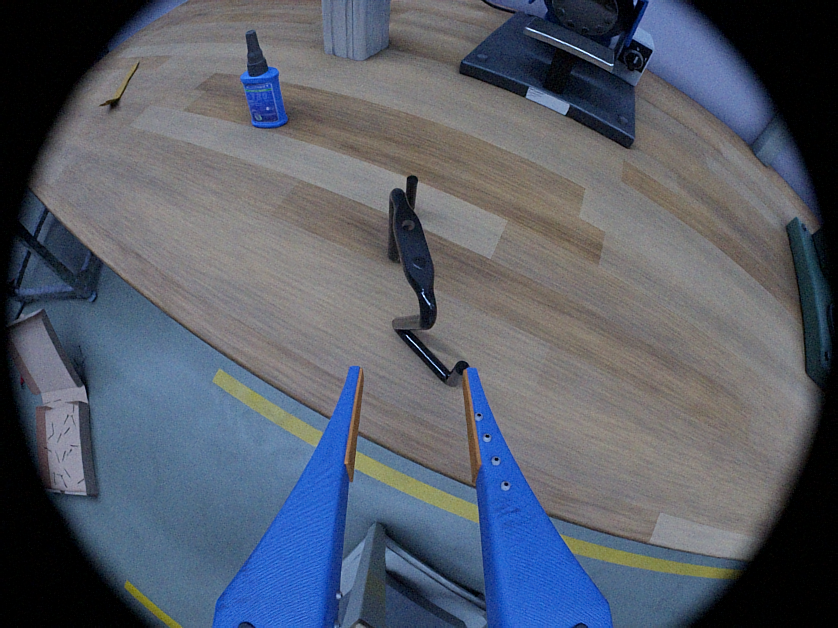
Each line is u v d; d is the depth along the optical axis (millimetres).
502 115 343
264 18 433
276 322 238
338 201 280
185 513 875
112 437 921
